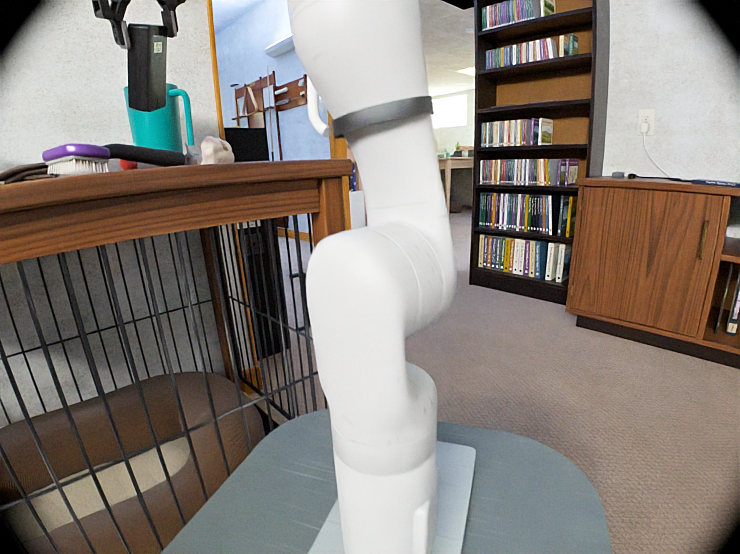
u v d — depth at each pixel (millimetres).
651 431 939
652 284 1302
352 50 227
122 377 951
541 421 1024
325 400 769
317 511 435
